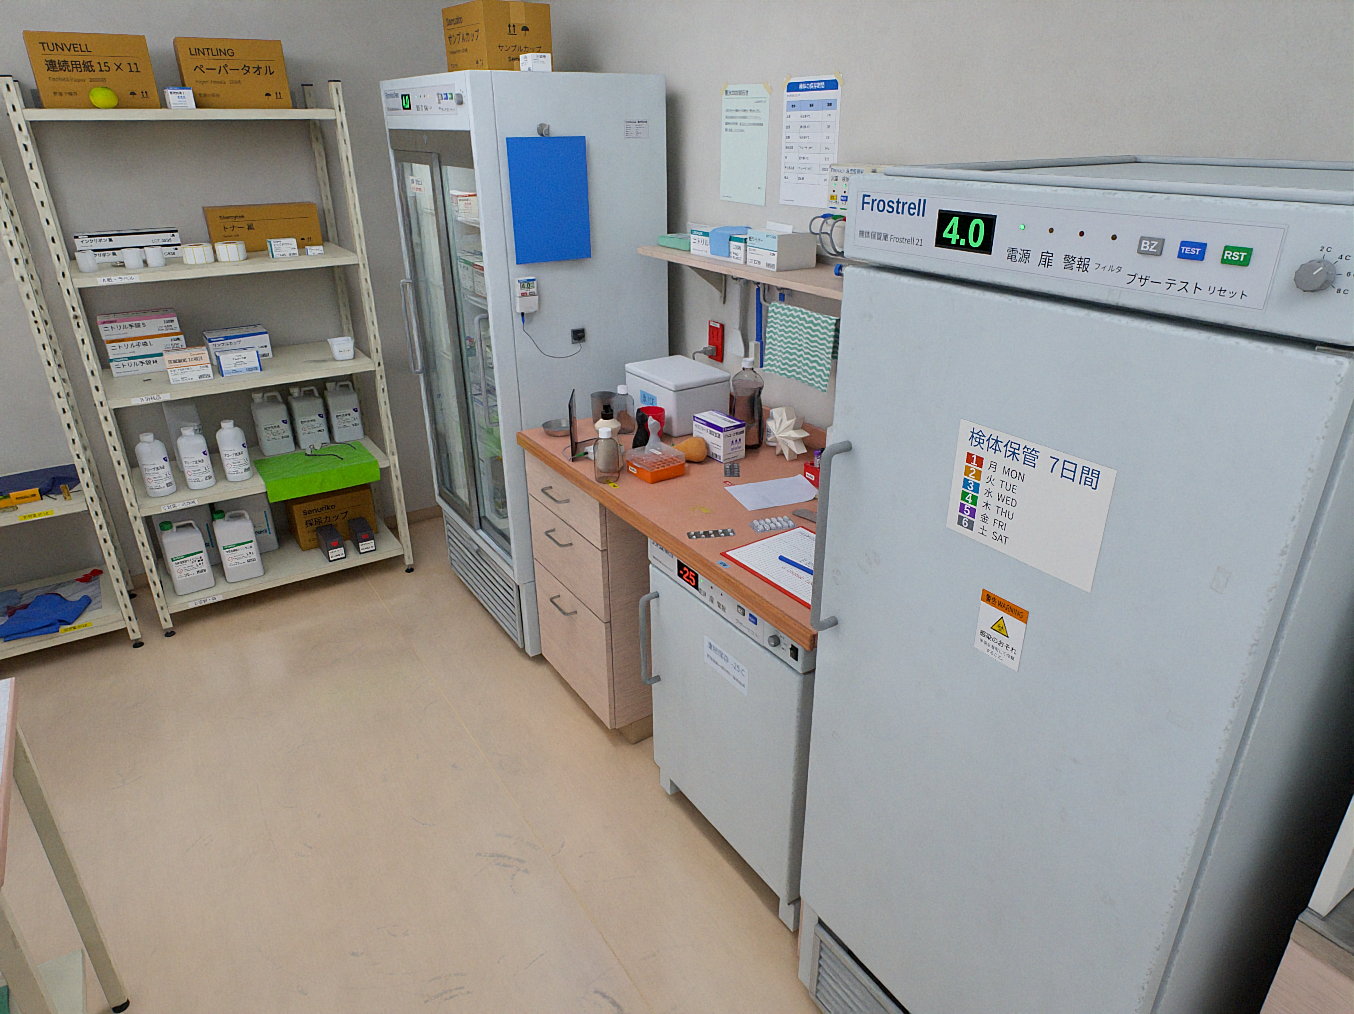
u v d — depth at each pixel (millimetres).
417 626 3154
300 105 3150
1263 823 1068
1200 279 804
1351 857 948
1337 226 706
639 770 2453
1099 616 978
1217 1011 1289
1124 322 876
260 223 3056
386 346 3618
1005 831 1179
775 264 2076
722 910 2019
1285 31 1270
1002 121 1687
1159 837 979
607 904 2036
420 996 1824
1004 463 1038
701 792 2095
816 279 1976
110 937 1960
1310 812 1179
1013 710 1117
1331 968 972
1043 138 1624
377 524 3668
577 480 2212
